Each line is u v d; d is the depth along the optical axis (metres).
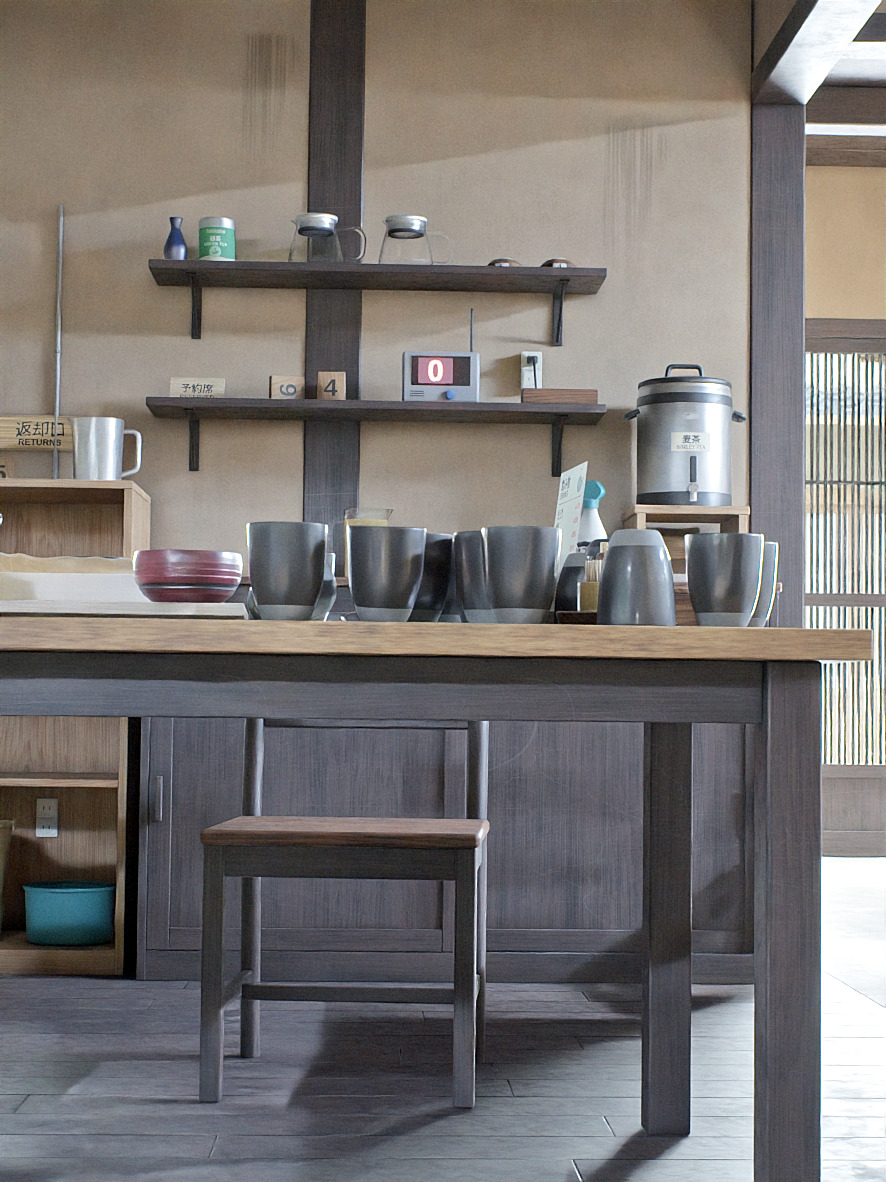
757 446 4.722
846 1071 3.237
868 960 4.634
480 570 2.190
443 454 4.699
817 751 2.115
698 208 4.751
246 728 3.319
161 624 2.026
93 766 4.618
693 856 4.250
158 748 4.198
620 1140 2.710
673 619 2.117
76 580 2.247
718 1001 3.975
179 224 4.581
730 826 4.256
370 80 4.736
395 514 4.688
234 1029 3.577
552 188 4.740
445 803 4.215
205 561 2.130
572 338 4.724
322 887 4.201
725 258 4.747
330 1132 2.739
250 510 4.676
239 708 2.087
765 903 2.108
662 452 4.489
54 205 4.693
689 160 4.755
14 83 4.704
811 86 4.627
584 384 4.720
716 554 2.149
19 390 4.669
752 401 4.727
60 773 4.557
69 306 4.683
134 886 4.435
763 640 2.075
